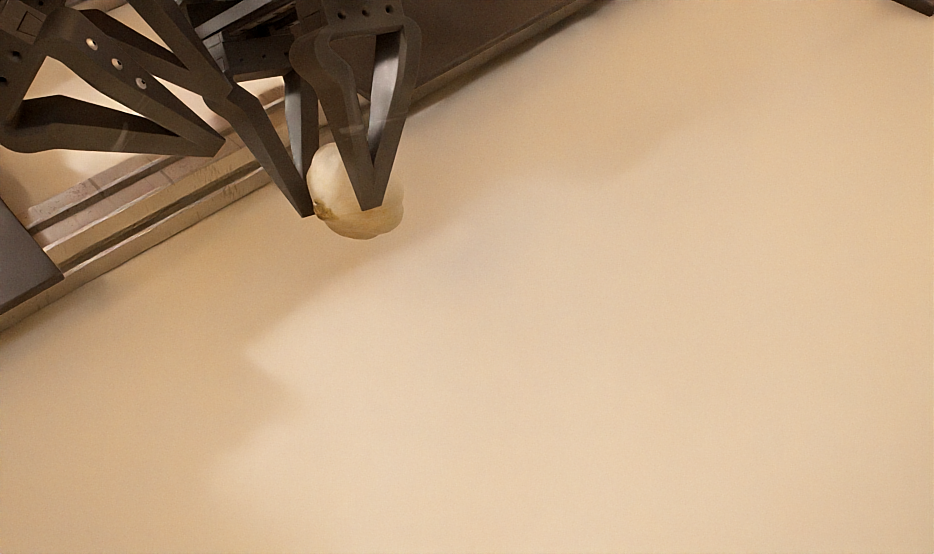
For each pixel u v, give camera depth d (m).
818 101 0.604
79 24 0.260
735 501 0.391
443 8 0.601
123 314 0.465
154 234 0.493
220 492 0.392
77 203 0.470
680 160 0.558
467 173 0.548
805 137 0.576
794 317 0.467
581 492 0.393
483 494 0.392
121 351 0.447
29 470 0.399
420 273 0.487
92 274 0.477
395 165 0.553
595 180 0.544
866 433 0.416
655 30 0.667
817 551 0.374
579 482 0.397
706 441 0.412
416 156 0.559
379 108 0.335
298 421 0.418
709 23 0.675
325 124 0.554
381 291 0.477
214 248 0.500
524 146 0.568
